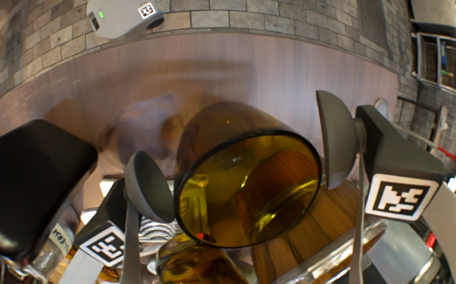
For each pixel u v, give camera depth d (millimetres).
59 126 116
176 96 127
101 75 108
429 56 654
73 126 119
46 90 98
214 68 122
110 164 142
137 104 124
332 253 61
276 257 88
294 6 679
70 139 110
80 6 495
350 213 75
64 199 71
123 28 515
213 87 128
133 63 110
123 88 116
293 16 708
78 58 97
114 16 480
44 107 104
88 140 128
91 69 104
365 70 137
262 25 725
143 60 110
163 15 641
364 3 633
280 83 134
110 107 120
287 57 124
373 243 87
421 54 705
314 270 63
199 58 117
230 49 117
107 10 458
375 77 143
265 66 126
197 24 690
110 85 113
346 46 807
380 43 800
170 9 633
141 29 588
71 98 109
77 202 155
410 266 53
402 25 681
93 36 606
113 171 145
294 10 691
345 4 656
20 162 57
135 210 67
